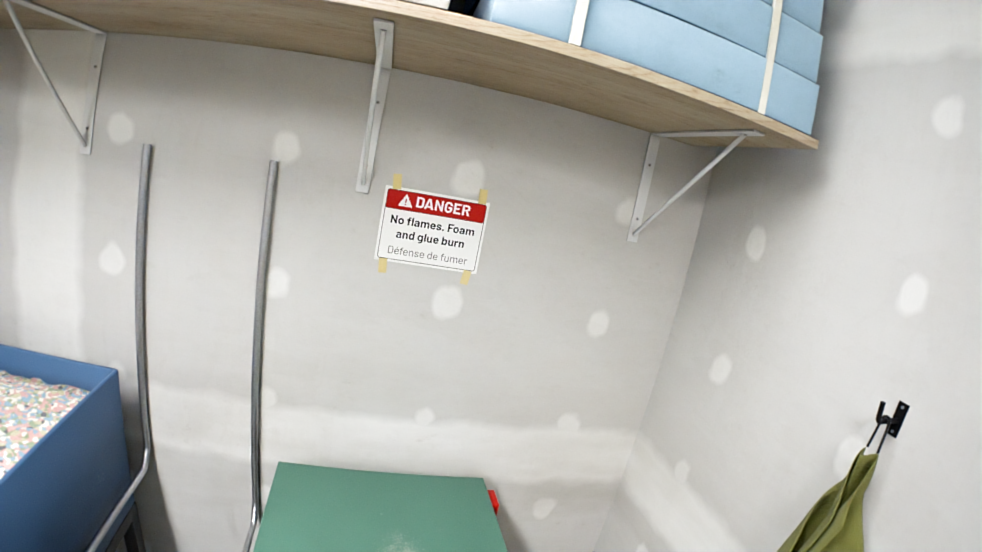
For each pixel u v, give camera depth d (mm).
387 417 1178
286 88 934
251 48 894
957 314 544
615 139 1121
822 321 808
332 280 1063
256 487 1124
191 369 1037
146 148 871
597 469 1370
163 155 906
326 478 998
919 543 521
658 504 1199
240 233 989
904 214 654
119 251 930
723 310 1097
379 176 1028
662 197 1187
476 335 1172
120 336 976
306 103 953
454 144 1045
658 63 675
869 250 721
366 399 1153
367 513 921
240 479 1135
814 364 811
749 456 929
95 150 862
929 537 508
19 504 538
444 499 1023
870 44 719
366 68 961
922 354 595
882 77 697
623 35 654
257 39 825
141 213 902
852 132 770
